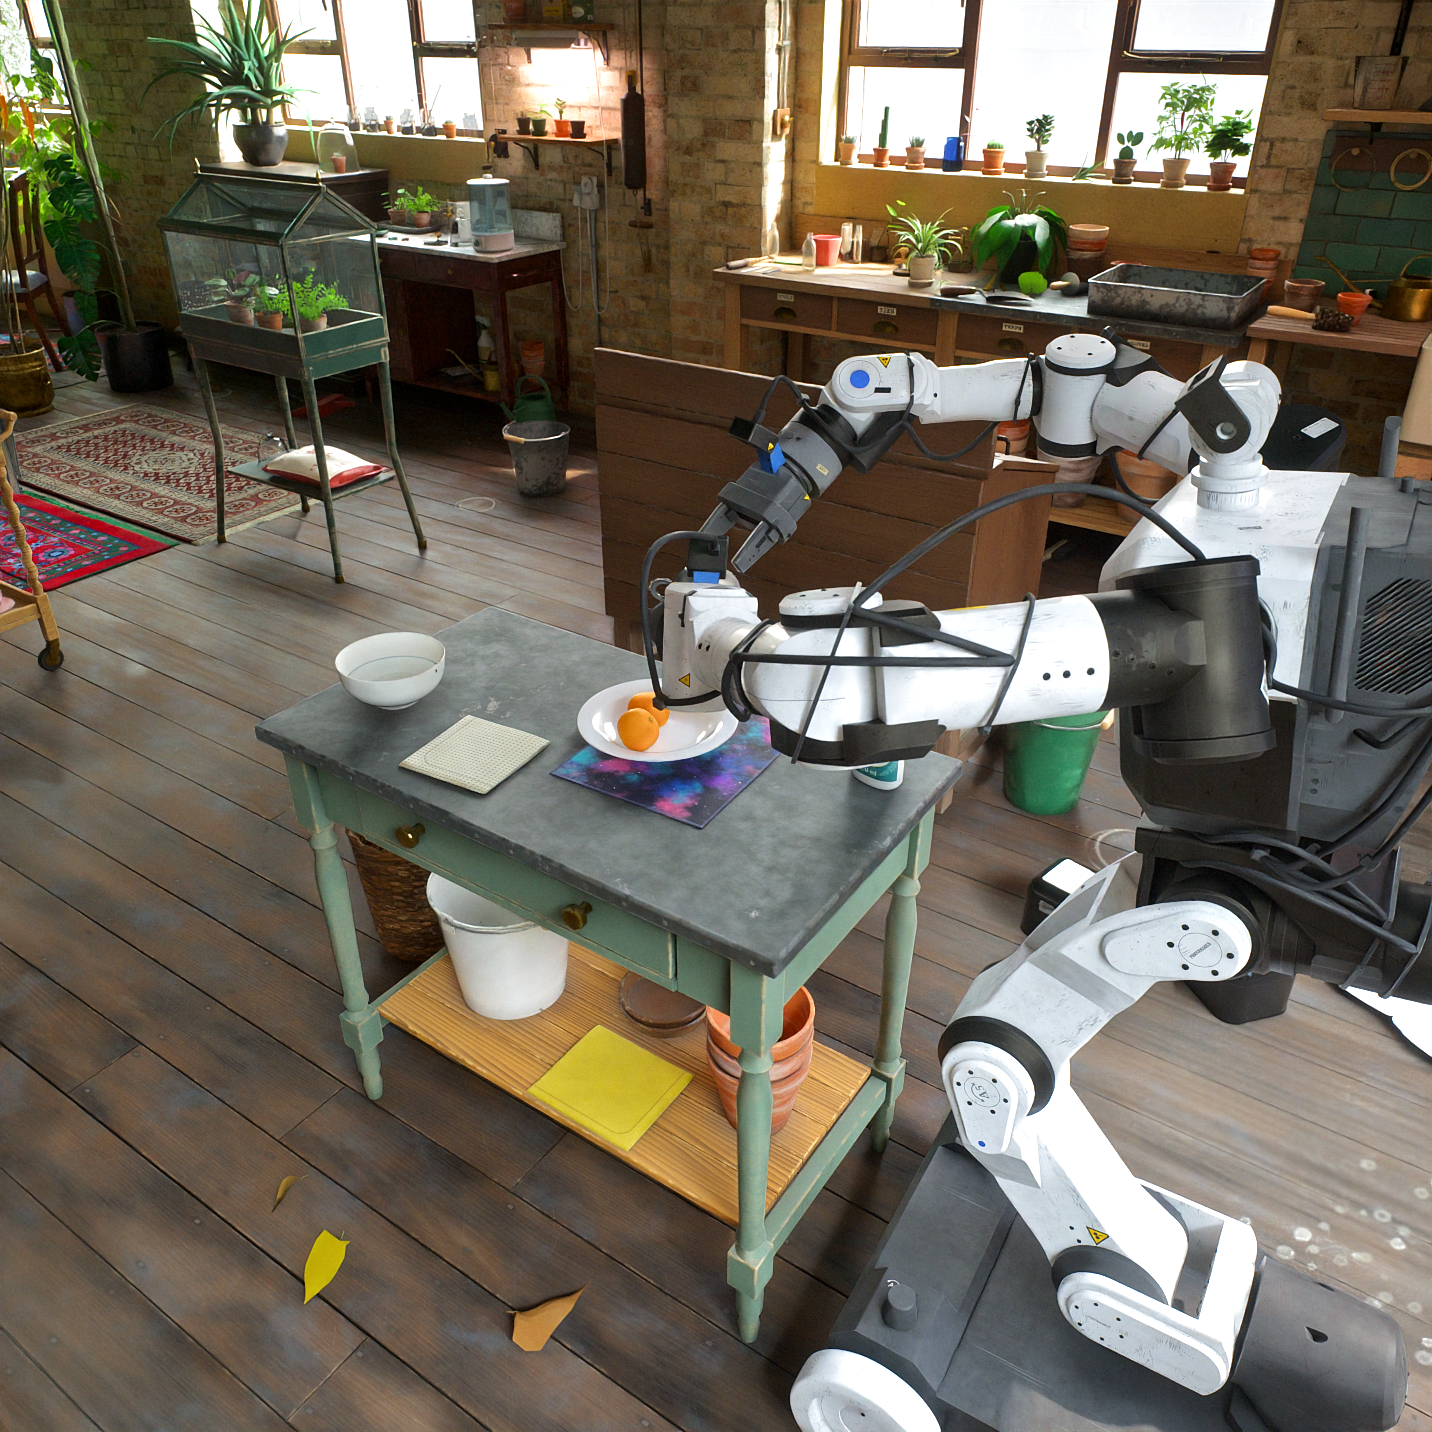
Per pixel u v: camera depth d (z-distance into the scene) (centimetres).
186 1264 184.2
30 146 651.3
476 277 520.5
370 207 581.7
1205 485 104.1
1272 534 98.0
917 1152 202.6
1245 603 86.7
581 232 534.4
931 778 161.2
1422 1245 187.1
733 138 449.6
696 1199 171.5
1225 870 115.2
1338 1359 136.3
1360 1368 135.4
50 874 268.3
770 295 429.9
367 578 410.8
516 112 510.9
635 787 159.0
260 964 242.8
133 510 465.2
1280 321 351.3
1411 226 358.4
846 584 273.6
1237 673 86.5
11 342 574.7
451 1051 195.7
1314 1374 136.8
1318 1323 138.5
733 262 434.0
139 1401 166.0
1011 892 262.9
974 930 251.9
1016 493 84.1
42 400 577.1
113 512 463.3
